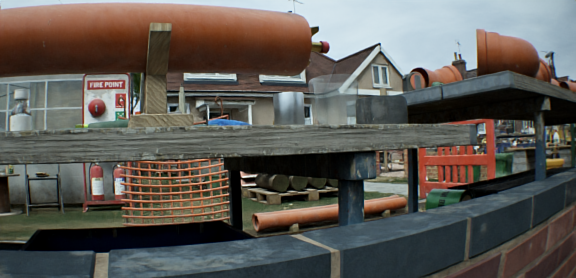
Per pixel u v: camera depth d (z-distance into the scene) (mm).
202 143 429
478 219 437
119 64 511
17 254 327
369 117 700
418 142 536
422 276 398
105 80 4498
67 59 477
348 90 14979
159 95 527
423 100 925
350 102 15443
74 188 4451
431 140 546
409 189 1317
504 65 711
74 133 382
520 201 482
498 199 522
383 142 512
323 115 16213
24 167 4260
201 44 526
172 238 759
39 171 4321
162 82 529
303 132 471
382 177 7621
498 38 709
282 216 2884
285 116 492
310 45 582
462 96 799
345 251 361
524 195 515
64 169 4424
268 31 555
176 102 14180
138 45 499
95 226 3215
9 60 445
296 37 570
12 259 306
